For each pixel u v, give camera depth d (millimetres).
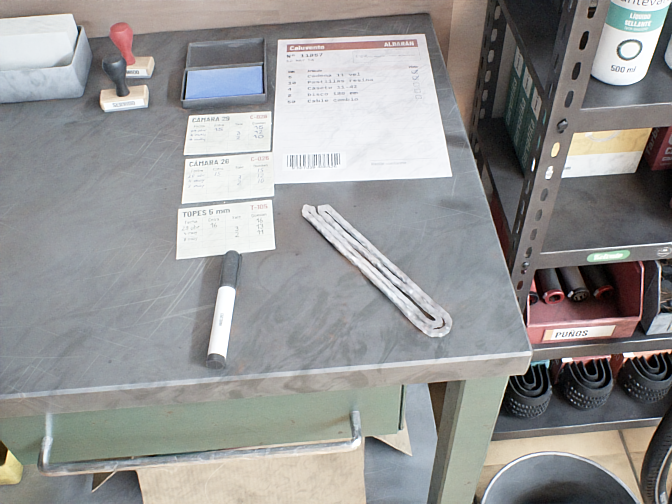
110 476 1142
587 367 1471
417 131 885
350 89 945
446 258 751
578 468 1190
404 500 1173
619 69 833
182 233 784
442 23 1086
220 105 927
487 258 749
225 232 783
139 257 765
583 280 1271
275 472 1119
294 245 769
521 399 1402
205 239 778
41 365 680
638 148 1081
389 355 675
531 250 1023
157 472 1102
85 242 782
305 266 750
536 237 987
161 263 759
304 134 888
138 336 698
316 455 1115
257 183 831
